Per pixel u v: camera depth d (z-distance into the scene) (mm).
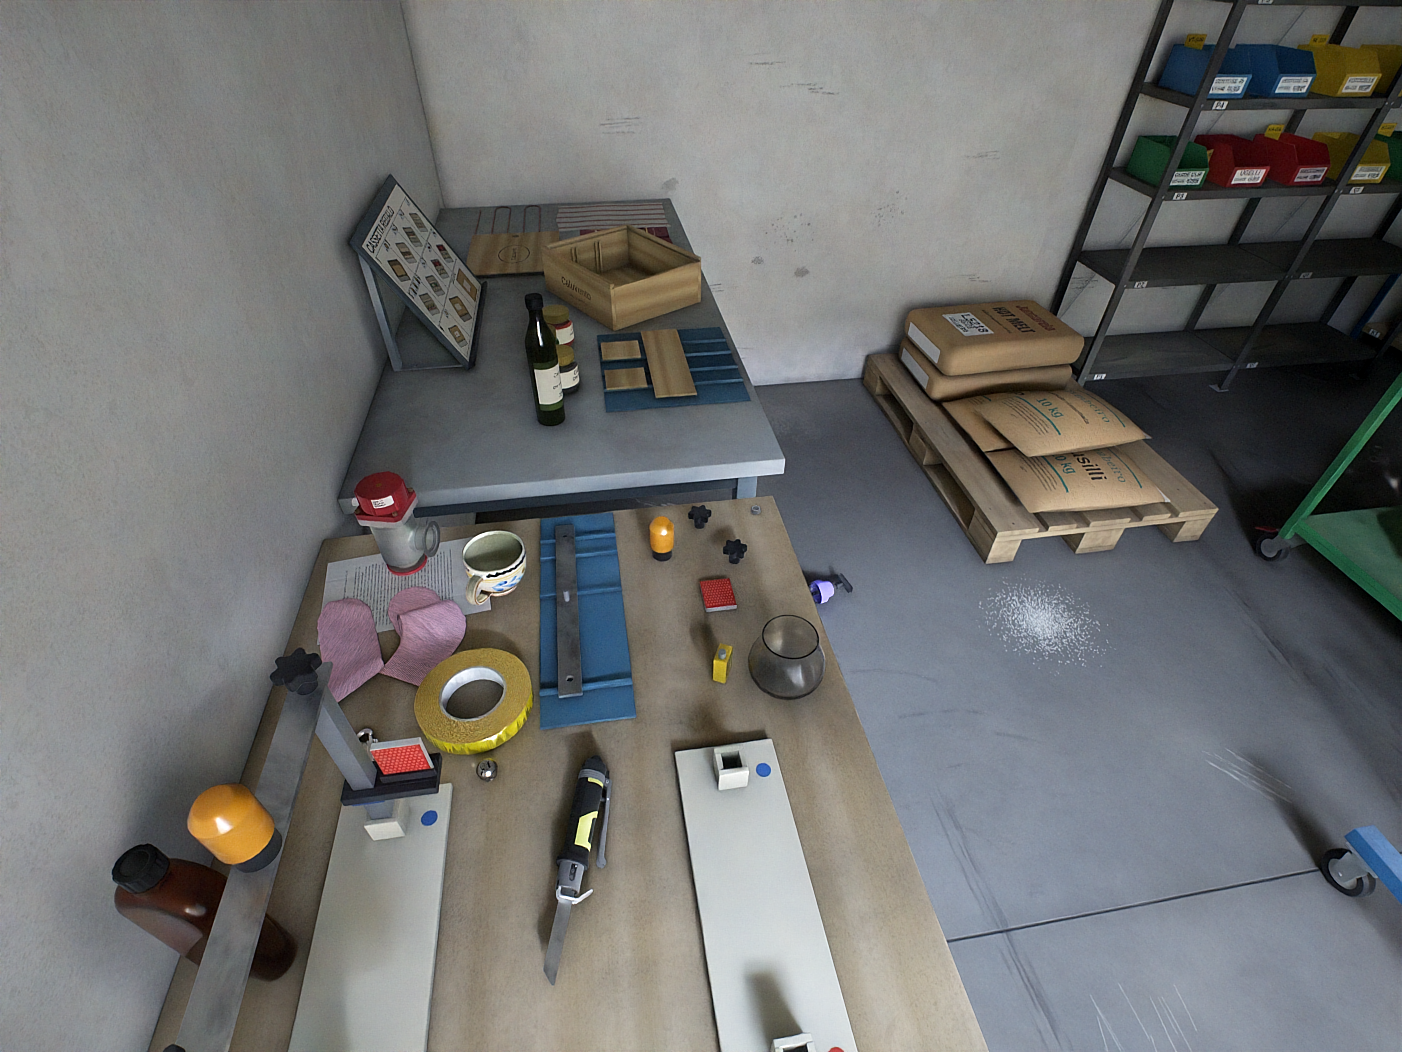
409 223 1596
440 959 666
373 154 1617
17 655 521
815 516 2467
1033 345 2649
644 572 1062
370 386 1430
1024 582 2230
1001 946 1438
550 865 734
